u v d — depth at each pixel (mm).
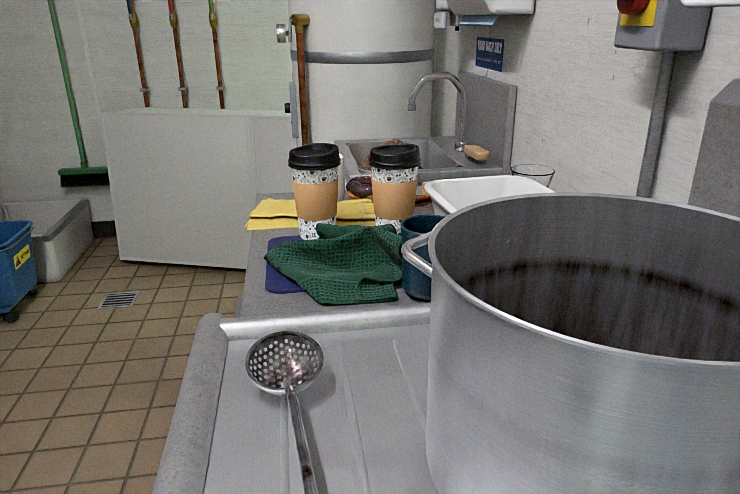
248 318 633
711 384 261
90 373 2027
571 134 1028
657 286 495
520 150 1261
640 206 482
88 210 3162
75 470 1595
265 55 3048
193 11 2914
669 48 680
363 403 520
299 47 1623
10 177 3086
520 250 510
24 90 2933
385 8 1563
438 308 367
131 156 2722
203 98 3084
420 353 597
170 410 1832
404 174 899
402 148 949
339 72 1629
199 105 3094
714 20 671
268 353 560
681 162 743
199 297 2571
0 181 3086
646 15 689
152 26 2911
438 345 374
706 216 450
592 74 945
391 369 570
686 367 259
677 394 265
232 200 2691
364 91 1640
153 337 2255
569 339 273
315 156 883
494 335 309
